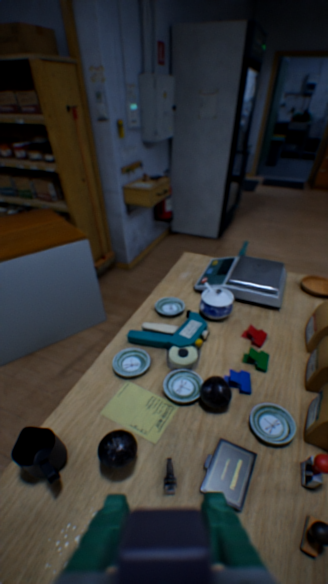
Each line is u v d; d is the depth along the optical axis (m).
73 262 1.598
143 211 2.565
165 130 2.218
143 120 2.079
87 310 1.887
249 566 0.124
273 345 0.783
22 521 0.455
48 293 1.617
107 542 0.150
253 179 5.365
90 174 1.981
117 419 0.603
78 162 1.836
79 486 0.499
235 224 3.550
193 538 0.091
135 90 1.911
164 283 1.028
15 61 1.466
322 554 0.422
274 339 0.802
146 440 0.567
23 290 1.508
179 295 0.969
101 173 2.048
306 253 2.938
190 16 2.305
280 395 0.654
